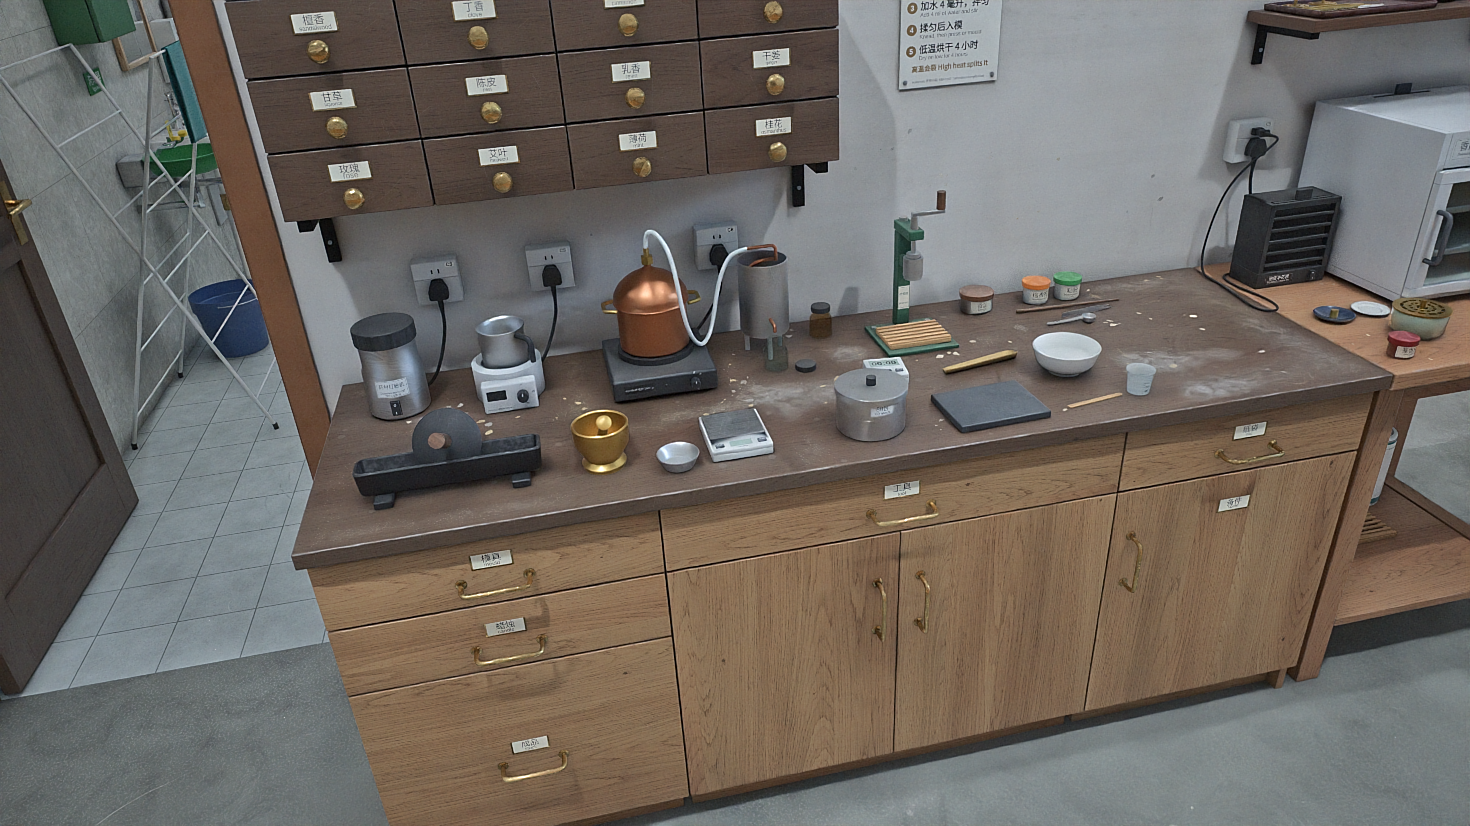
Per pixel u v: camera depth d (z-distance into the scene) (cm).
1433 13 192.8
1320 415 182.7
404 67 156.5
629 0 158.6
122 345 359.2
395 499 160.9
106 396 340.6
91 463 292.8
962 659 191.9
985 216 214.5
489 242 194.2
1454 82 224.1
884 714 194.3
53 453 272.9
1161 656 203.9
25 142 311.8
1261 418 179.9
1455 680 219.3
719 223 201.4
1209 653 206.6
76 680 244.8
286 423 360.5
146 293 387.5
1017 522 178.9
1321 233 215.3
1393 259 202.9
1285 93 216.3
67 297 323.7
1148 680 206.4
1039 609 190.1
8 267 261.5
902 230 195.5
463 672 167.8
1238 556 195.2
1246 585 199.5
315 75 154.4
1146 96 209.7
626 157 170.0
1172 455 179.4
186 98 320.7
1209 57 208.7
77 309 329.3
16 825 206.4
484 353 186.1
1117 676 203.8
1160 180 219.6
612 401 187.2
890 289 217.7
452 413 162.1
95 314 341.7
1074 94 206.0
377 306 195.3
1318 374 180.8
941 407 175.8
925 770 205.6
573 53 160.6
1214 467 183.0
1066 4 197.0
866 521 171.4
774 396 185.3
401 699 167.7
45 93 329.8
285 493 317.4
